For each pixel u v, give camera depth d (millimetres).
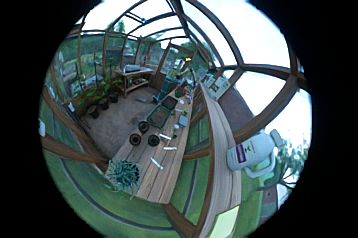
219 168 106
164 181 404
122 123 1221
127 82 1457
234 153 121
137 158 440
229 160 122
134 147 484
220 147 153
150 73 2142
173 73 1364
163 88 1628
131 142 432
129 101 1673
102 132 842
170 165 525
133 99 1793
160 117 785
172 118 923
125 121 1288
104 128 910
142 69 1731
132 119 1413
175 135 749
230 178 94
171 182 418
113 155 762
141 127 587
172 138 727
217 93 450
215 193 62
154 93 2472
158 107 877
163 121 767
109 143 834
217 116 289
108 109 1178
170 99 1134
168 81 1463
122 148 421
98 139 719
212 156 130
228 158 129
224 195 58
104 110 1095
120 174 174
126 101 1618
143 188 297
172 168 513
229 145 185
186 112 1011
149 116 732
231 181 88
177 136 773
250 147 84
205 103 342
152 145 502
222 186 75
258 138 73
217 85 450
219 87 416
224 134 214
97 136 729
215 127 207
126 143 466
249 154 78
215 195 58
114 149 836
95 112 791
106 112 1107
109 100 1316
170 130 783
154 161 490
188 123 1011
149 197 259
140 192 262
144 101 1960
